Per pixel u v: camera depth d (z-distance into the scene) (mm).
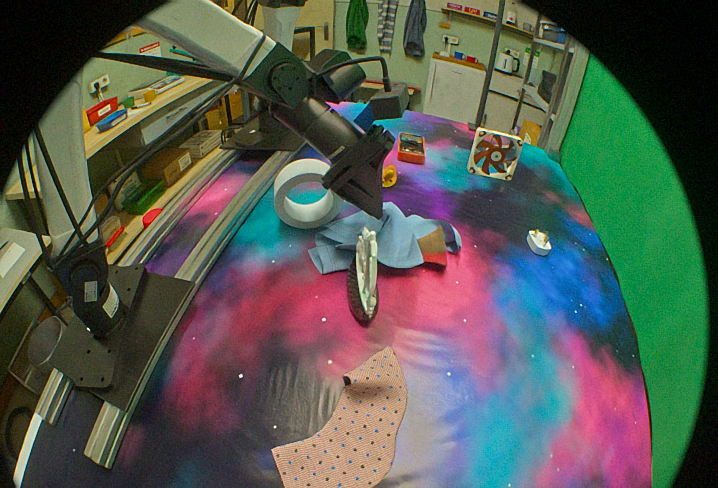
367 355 398
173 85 1313
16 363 1133
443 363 394
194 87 1320
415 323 426
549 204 635
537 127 1483
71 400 334
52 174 167
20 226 1008
